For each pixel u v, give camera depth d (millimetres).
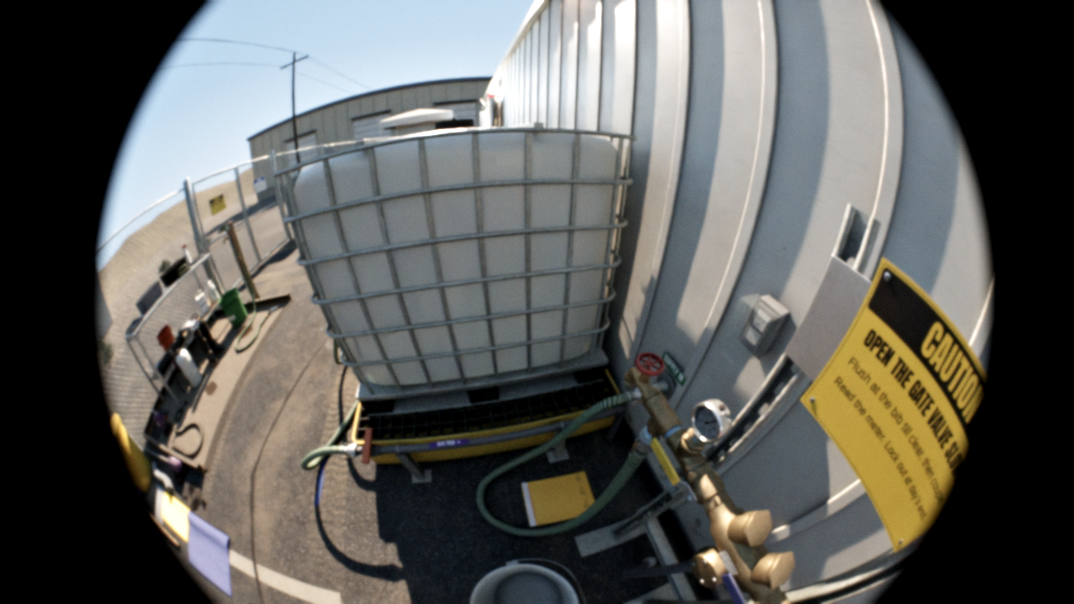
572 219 822
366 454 807
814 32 150
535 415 1327
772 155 407
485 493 1033
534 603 606
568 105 1409
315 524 691
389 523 828
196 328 1207
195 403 853
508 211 765
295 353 1620
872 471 95
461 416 1296
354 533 732
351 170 570
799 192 369
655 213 884
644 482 1072
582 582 688
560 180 741
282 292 2370
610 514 951
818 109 251
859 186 227
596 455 1214
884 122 118
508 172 702
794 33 196
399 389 1017
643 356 514
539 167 716
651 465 1045
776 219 444
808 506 304
